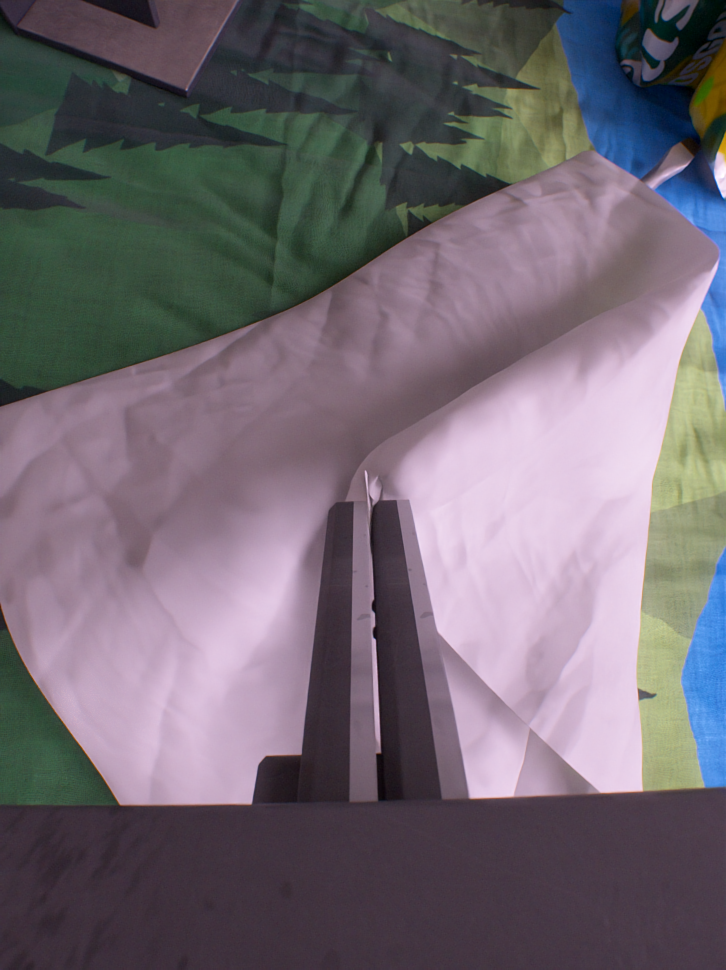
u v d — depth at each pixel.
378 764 0.051
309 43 0.186
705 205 0.210
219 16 0.176
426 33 0.199
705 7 0.177
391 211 0.177
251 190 0.167
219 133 0.169
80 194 0.155
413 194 0.180
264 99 0.176
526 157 0.195
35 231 0.150
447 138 0.189
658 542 0.170
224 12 0.176
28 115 0.157
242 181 0.168
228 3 0.178
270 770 0.051
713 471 0.180
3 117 0.155
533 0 0.216
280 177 0.171
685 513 0.174
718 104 0.172
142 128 0.164
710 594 0.169
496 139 0.194
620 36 0.213
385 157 0.181
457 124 0.192
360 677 0.053
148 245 0.156
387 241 0.174
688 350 0.190
